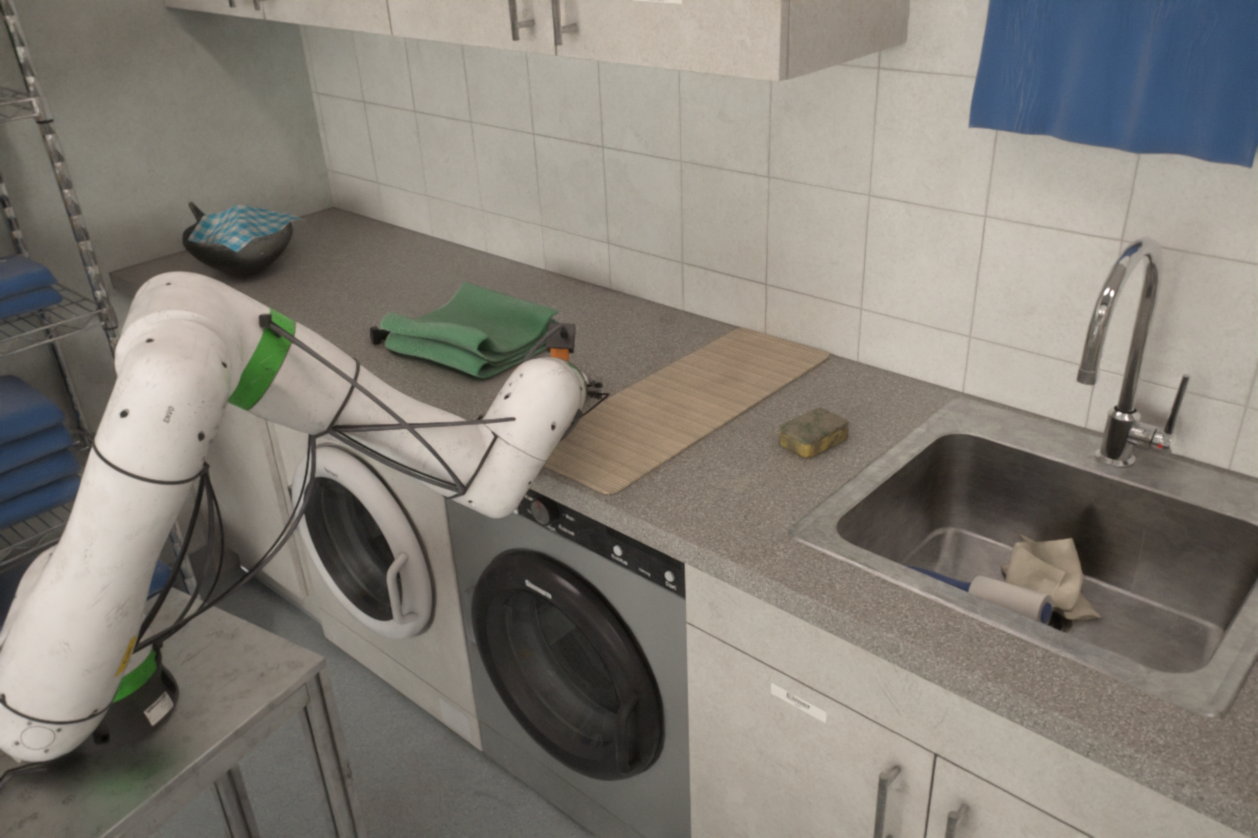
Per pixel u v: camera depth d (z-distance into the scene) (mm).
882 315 1787
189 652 1528
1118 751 1069
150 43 2367
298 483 2244
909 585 1292
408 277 2332
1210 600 1456
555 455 1606
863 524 1493
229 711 1418
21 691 1114
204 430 1056
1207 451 1509
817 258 1831
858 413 1690
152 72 2388
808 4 1357
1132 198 1443
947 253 1660
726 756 1603
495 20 1669
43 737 1138
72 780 1326
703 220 1973
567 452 1612
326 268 2406
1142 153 1334
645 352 1931
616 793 1936
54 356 2384
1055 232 1532
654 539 1448
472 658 2118
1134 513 1486
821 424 1598
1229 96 1247
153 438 1030
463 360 1850
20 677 1111
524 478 1395
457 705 2257
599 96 2029
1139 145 1330
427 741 2321
